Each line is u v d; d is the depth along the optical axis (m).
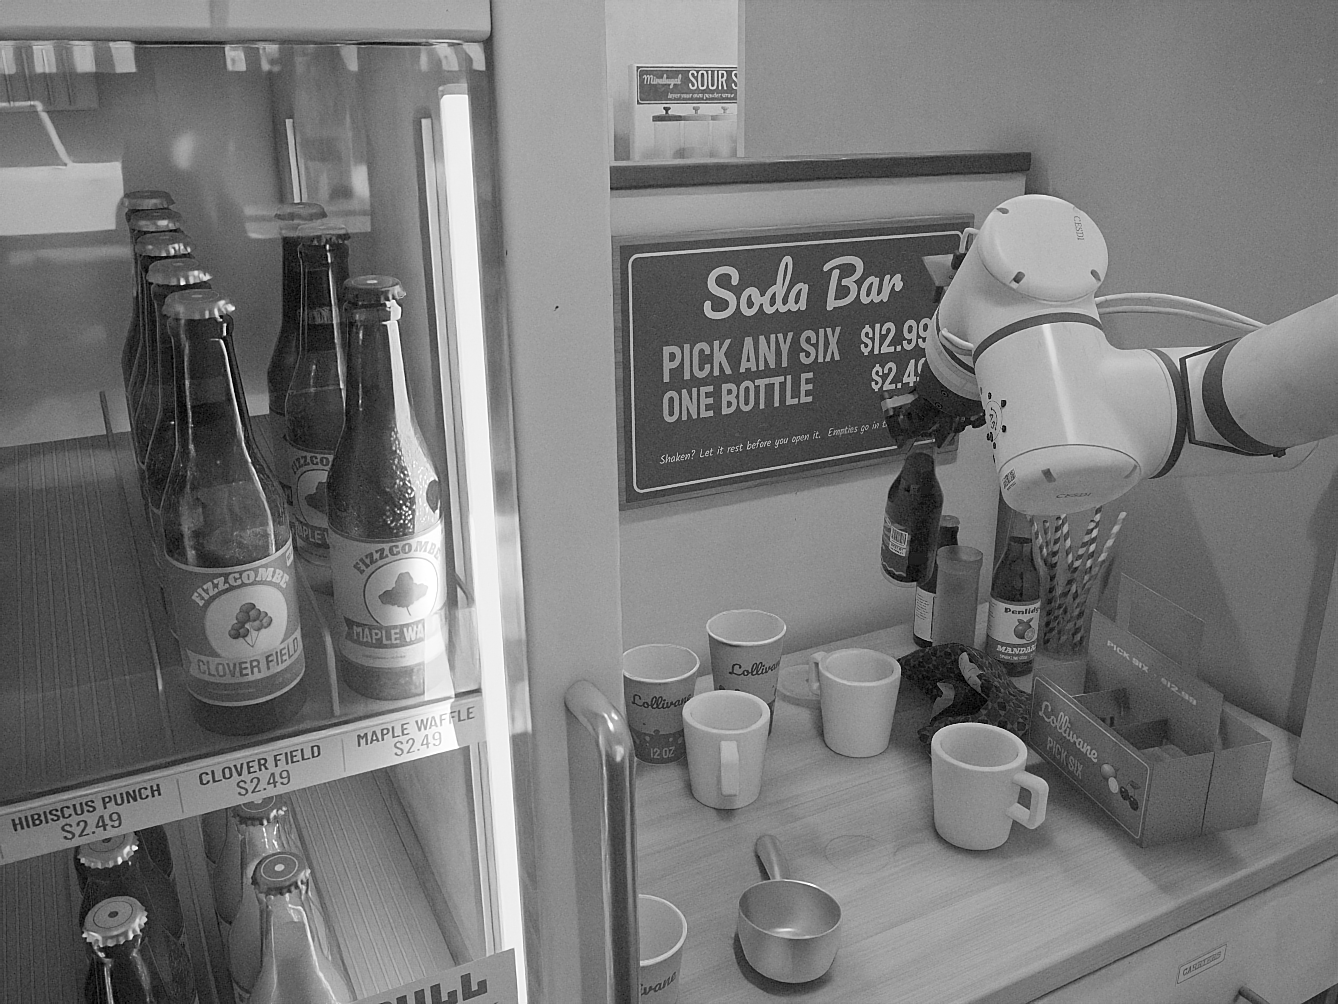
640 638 1.439
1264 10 1.205
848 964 0.961
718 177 1.298
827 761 1.262
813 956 0.905
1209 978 1.108
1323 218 1.186
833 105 1.895
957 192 1.470
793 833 1.137
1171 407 0.829
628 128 3.791
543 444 0.533
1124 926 1.000
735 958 0.970
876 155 1.417
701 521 1.431
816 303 1.403
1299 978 1.199
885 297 1.449
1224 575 1.367
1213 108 1.279
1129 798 1.114
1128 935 1.002
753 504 1.461
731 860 1.097
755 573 1.494
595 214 0.513
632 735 1.263
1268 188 1.236
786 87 2.005
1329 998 1.292
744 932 0.930
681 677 1.216
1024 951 0.972
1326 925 1.192
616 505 0.562
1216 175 1.289
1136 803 1.104
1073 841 1.117
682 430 1.366
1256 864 1.077
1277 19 1.194
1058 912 1.018
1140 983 1.050
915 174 1.423
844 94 1.864
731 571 1.475
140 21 0.410
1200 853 1.095
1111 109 1.403
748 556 1.481
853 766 1.251
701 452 1.387
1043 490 0.832
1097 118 1.424
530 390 0.523
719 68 3.712
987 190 1.492
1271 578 1.310
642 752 1.258
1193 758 1.085
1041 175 1.521
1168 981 1.073
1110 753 1.137
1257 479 1.306
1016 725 1.237
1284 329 0.740
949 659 1.350
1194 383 0.830
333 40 0.446
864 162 1.383
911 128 1.734
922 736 1.276
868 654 1.302
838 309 1.421
